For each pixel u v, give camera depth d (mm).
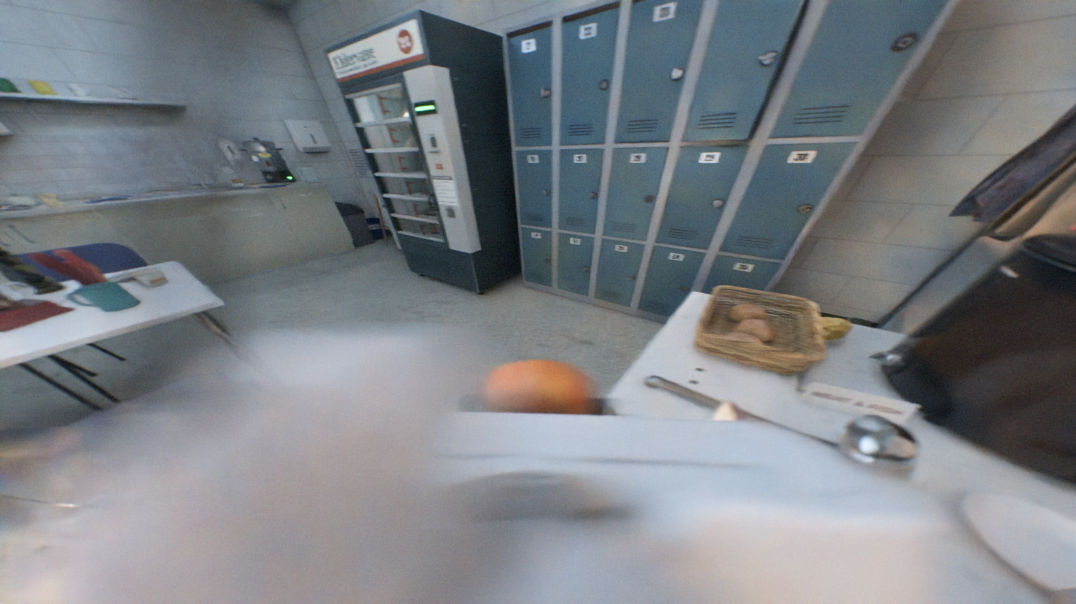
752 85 1007
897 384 481
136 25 2158
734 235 1344
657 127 1266
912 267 1388
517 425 120
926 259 1348
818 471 87
